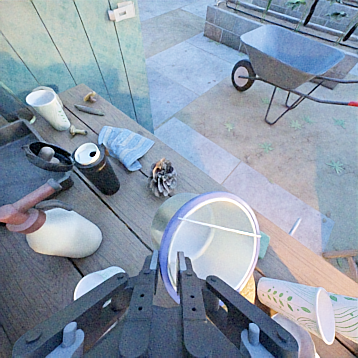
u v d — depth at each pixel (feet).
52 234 0.910
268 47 6.010
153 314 0.290
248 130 5.954
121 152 1.708
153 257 0.490
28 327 1.124
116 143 1.852
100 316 0.316
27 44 2.225
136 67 3.277
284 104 6.834
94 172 1.221
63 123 1.922
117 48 2.856
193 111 6.292
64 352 0.246
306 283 1.337
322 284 1.342
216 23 8.774
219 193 0.515
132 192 1.639
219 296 0.354
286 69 4.784
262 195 4.681
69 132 1.884
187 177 1.760
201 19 10.697
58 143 1.885
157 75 7.357
